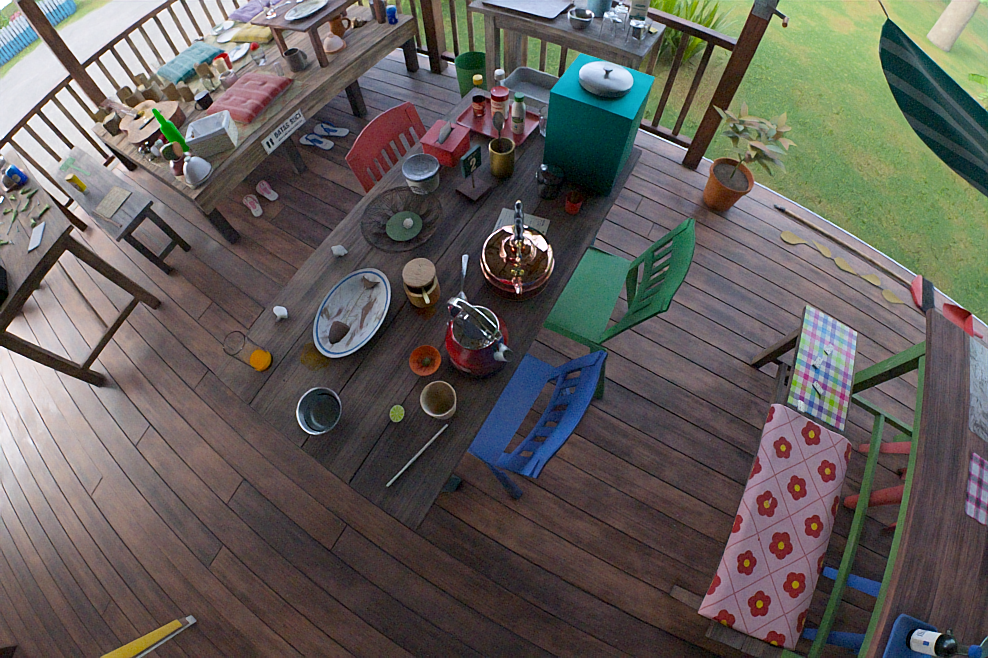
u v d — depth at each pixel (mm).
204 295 1933
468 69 2423
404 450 913
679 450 1605
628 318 1206
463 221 1191
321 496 1530
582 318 1403
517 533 1479
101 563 1330
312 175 2276
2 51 3856
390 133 1386
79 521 1401
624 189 2205
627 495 1561
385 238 1167
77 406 1657
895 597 710
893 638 661
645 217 2121
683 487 1540
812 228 2113
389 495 869
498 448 1213
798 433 1194
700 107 2554
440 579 1404
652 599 1357
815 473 1134
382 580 1397
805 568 1001
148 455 1567
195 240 2092
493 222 1189
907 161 2444
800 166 2336
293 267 1999
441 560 1435
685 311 1880
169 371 1749
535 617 1342
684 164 2302
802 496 1106
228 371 992
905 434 1503
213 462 1571
